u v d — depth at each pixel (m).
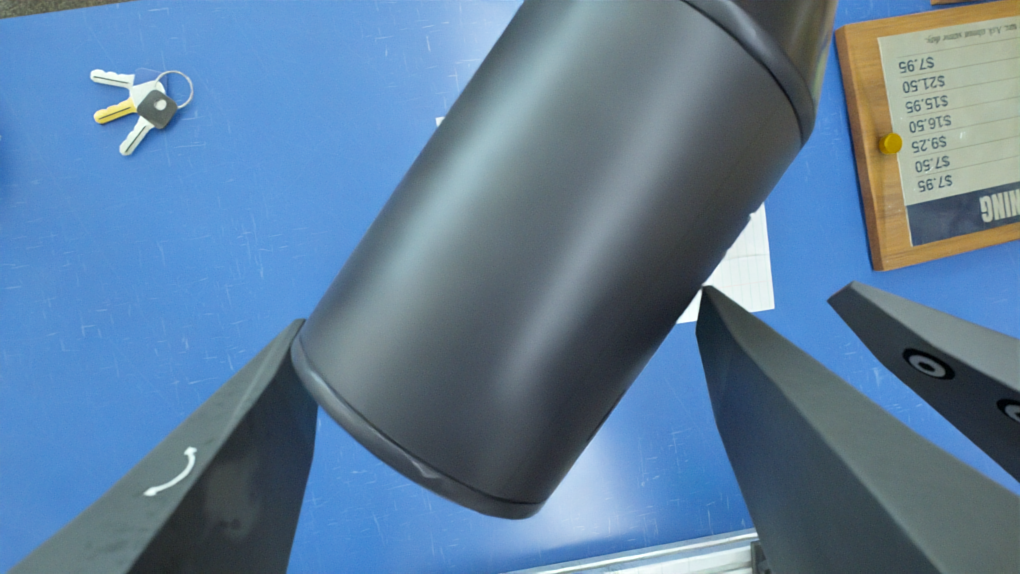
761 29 0.068
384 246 0.077
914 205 0.490
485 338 0.070
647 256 0.072
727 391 0.086
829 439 0.064
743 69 0.069
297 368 0.079
